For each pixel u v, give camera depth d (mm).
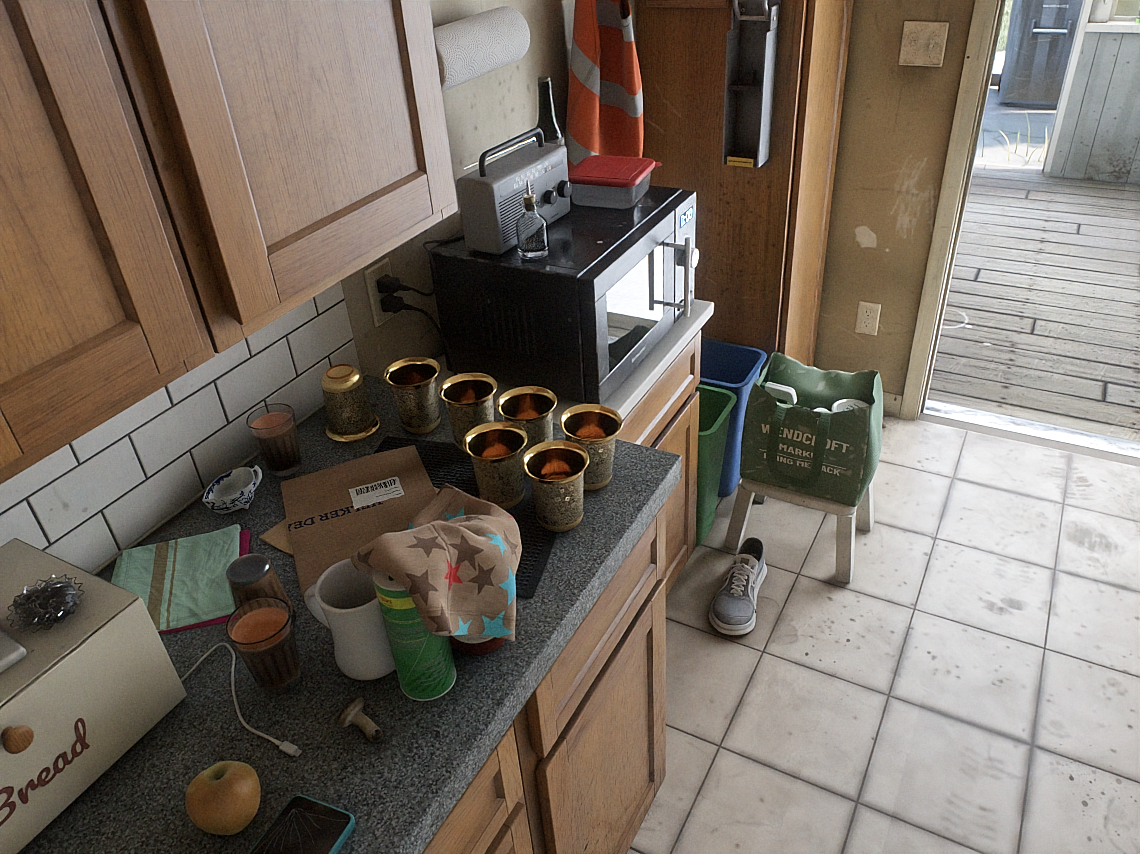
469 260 1556
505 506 1246
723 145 2236
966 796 1833
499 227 1518
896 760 1914
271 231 948
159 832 878
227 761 879
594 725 1332
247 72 875
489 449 1270
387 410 1514
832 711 2029
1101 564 2361
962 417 2963
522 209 1561
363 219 1061
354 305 1568
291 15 907
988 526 2515
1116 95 4473
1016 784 1849
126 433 1205
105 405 812
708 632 2252
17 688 827
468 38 1498
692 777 1912
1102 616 2212
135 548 1229
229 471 1317
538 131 1599
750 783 1891
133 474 1230
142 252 809
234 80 864
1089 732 1940
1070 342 3335
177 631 1106
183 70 804
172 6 780
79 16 711
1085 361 3216
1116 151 4599
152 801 908
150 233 812
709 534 2564
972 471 2727
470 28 1514
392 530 1230
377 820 874
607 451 1240
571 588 1126
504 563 980
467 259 1558
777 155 2276
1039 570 2358
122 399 850
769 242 2413
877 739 1961
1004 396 3060
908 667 2119
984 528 2509
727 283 2544
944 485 2680
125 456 1212
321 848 838
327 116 982
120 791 921
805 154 2291
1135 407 2952
